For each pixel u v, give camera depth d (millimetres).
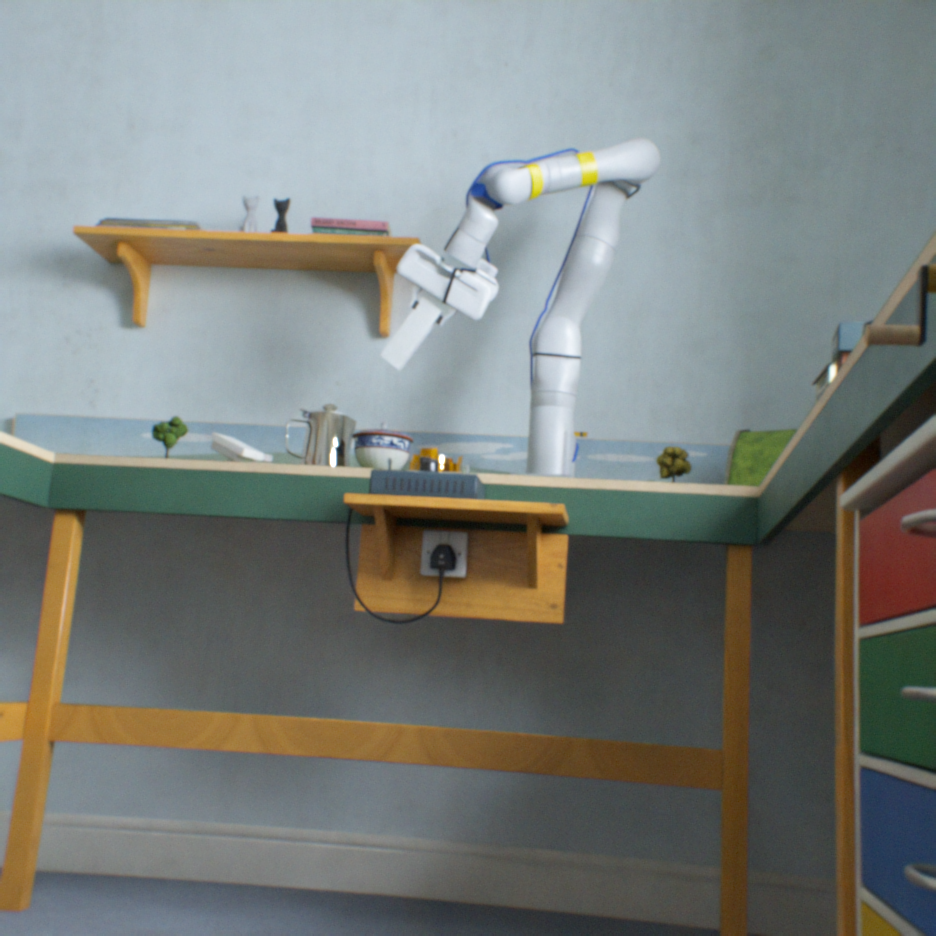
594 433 2887
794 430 2545
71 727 2465
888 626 1314
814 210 2918
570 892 2705
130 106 3171
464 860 2742
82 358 3069
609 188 2675
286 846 2792
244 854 2800
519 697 2802
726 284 2912
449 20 3110
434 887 2740
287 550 2925
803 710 2727
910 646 1213
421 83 3091
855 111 2947
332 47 3135
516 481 2412
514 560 2384
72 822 2859
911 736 1200
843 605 1531
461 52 3092
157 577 2951
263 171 3100
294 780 2830
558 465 2498
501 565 2386
